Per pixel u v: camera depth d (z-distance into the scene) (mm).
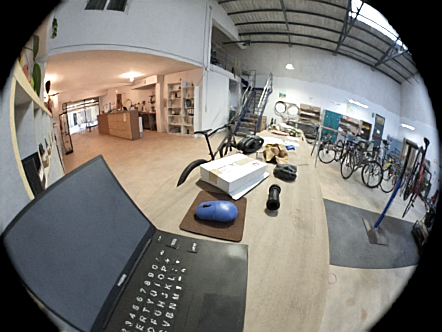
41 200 95
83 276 106
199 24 3184
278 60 6166
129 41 1843
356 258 840
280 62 6165
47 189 112
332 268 870
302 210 394
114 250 186
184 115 5037
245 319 138
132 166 2888
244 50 6817
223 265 232
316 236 292
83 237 145
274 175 609
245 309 147
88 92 7538
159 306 142
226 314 140
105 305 102
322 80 5356
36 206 82
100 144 4561
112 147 4158
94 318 64
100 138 5530
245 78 7596
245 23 4577
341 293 564
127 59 2431
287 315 129
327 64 4759
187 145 4330
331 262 938
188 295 170
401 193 1618
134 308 125
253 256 265
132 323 96
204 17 3183
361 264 733
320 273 193
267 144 1003
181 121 5135
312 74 5527
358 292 453
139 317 112
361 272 644
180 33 2815
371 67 2942
